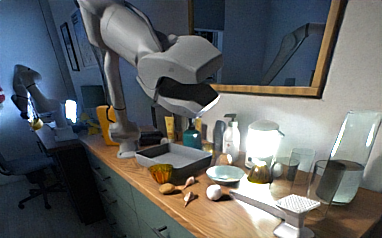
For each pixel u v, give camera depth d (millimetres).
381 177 593
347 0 520
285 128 759
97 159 1119
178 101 346
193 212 543
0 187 2752
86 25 360
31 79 1454
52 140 1742
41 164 2109
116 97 734
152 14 1098
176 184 681
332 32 548
